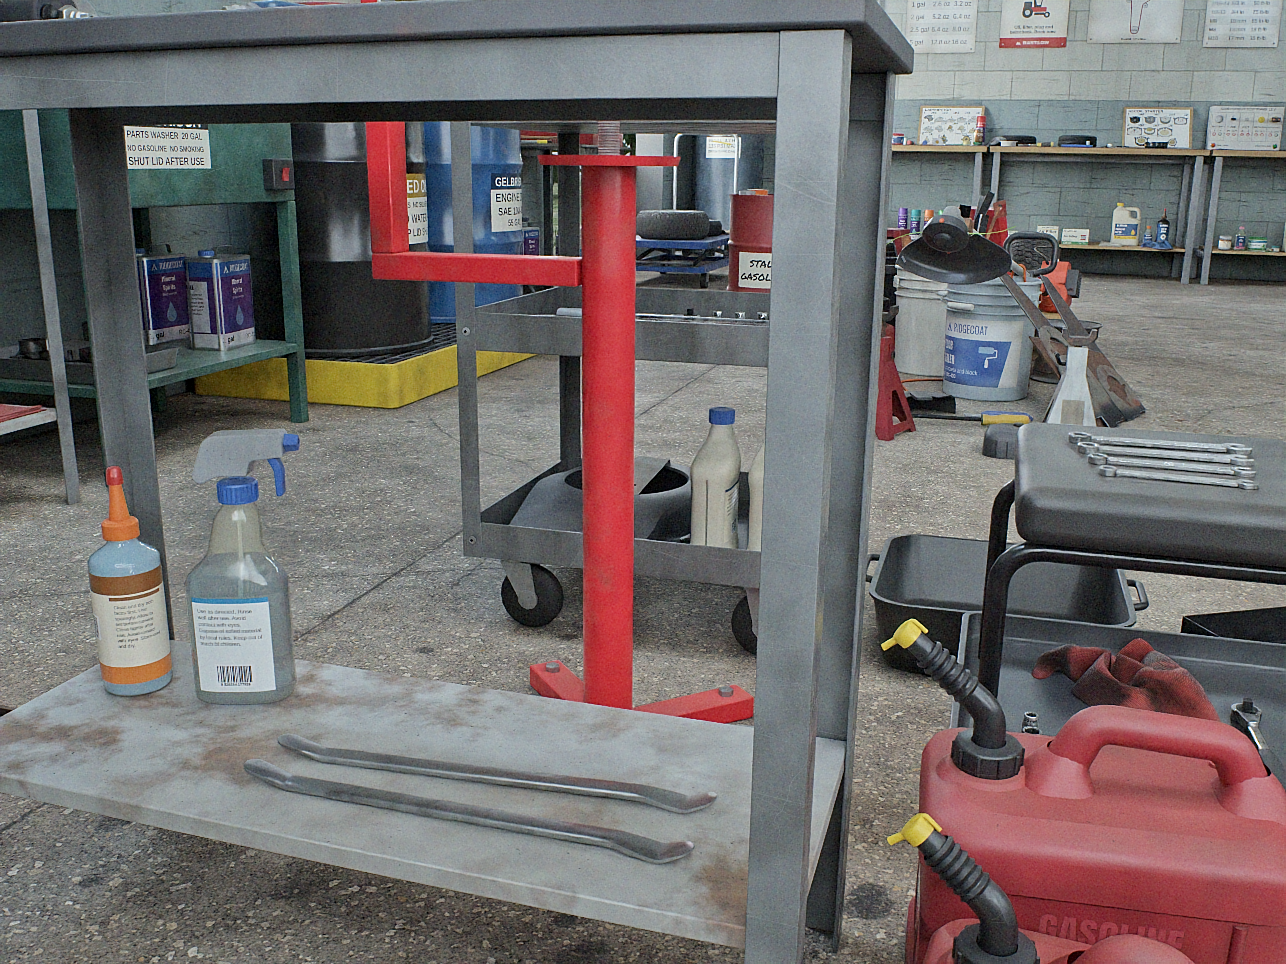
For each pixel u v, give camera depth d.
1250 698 1.282
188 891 1.121
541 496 1.827
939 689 1.586
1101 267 8.409
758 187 8.584
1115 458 1.179
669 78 0.642
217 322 2.976
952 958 0.796
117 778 0.940
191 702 1.078
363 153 3.369
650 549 1.653
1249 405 3.589
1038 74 8.213
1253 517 1.034
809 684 0.702
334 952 1.037
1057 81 8.187
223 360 2.851
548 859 0.839
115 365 1.149
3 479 2.592
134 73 0.740
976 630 1.512
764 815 0.734
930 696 1.564
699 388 3.755
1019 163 8.399
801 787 0.721
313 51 0.700
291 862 1.172
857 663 0.979
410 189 3.517
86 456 2.806
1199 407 3.547
